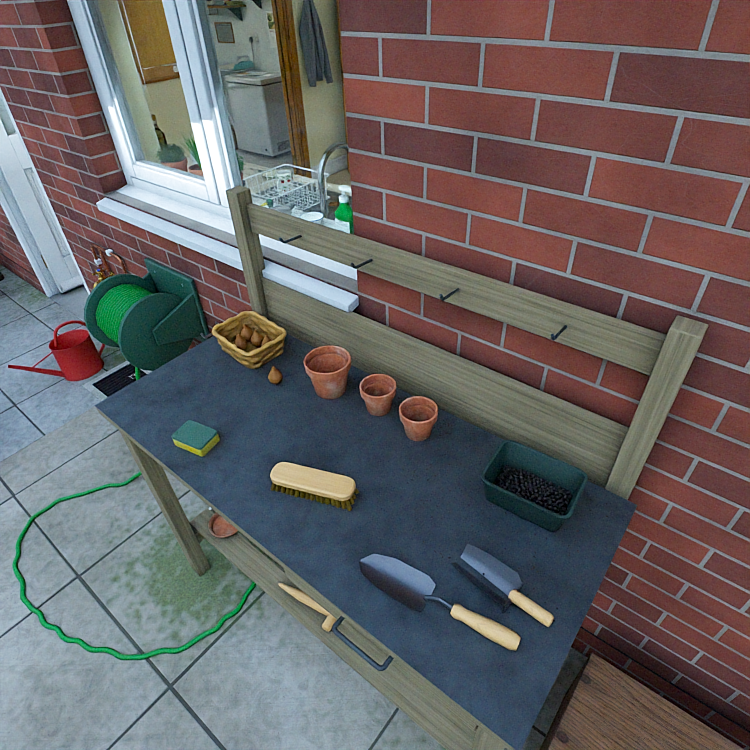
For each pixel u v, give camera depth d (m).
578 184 0.851
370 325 1.317
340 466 1.138
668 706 1.184
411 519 1.024
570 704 1.198
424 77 0.923
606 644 1.486
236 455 1.173
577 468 1.018
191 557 1.765
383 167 1.091
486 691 0.774
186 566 1.880
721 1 0.616
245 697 1.530
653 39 0.682
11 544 1.969
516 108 0.849
